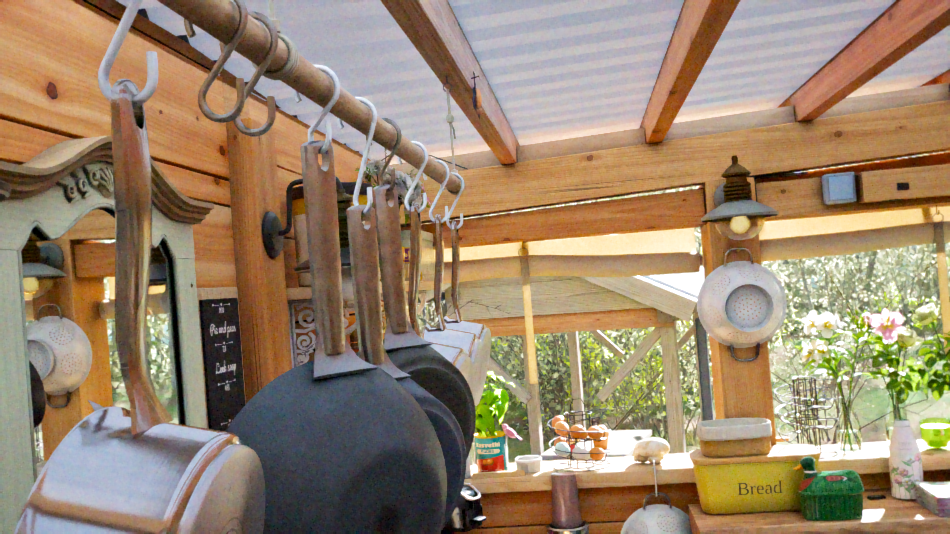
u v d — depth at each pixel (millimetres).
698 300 2721
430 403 892
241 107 556
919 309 2782
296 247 2002
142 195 440
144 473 401
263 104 1982
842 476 2448
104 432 423
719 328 2656
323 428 712
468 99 1800
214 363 1560
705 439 2592
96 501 390
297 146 2200
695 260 2851
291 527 684
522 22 1715
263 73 660
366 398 748
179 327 1425
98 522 385
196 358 1473
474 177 2814
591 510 2849
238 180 1753
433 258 2826
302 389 734
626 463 2872
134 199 434
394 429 746
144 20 1453
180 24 1505
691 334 9816
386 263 1016
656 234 2936
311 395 729
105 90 443
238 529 453
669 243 2929
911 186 2614
